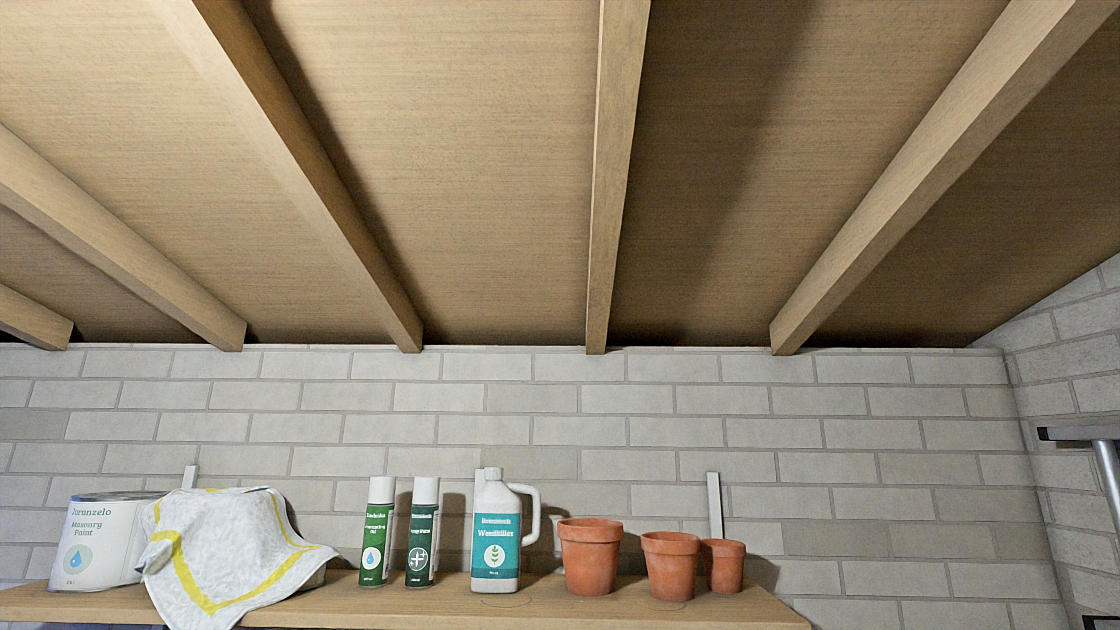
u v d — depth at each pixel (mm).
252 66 566
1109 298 929
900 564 1041
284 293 1097
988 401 1127
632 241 912
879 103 646
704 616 781
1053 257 933
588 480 1102
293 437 1145
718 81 622
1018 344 1119
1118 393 913
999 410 1121
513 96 647
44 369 1204
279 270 1017
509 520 919
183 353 1206
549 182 783
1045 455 1054
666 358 1173
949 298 1068
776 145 710
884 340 1250
